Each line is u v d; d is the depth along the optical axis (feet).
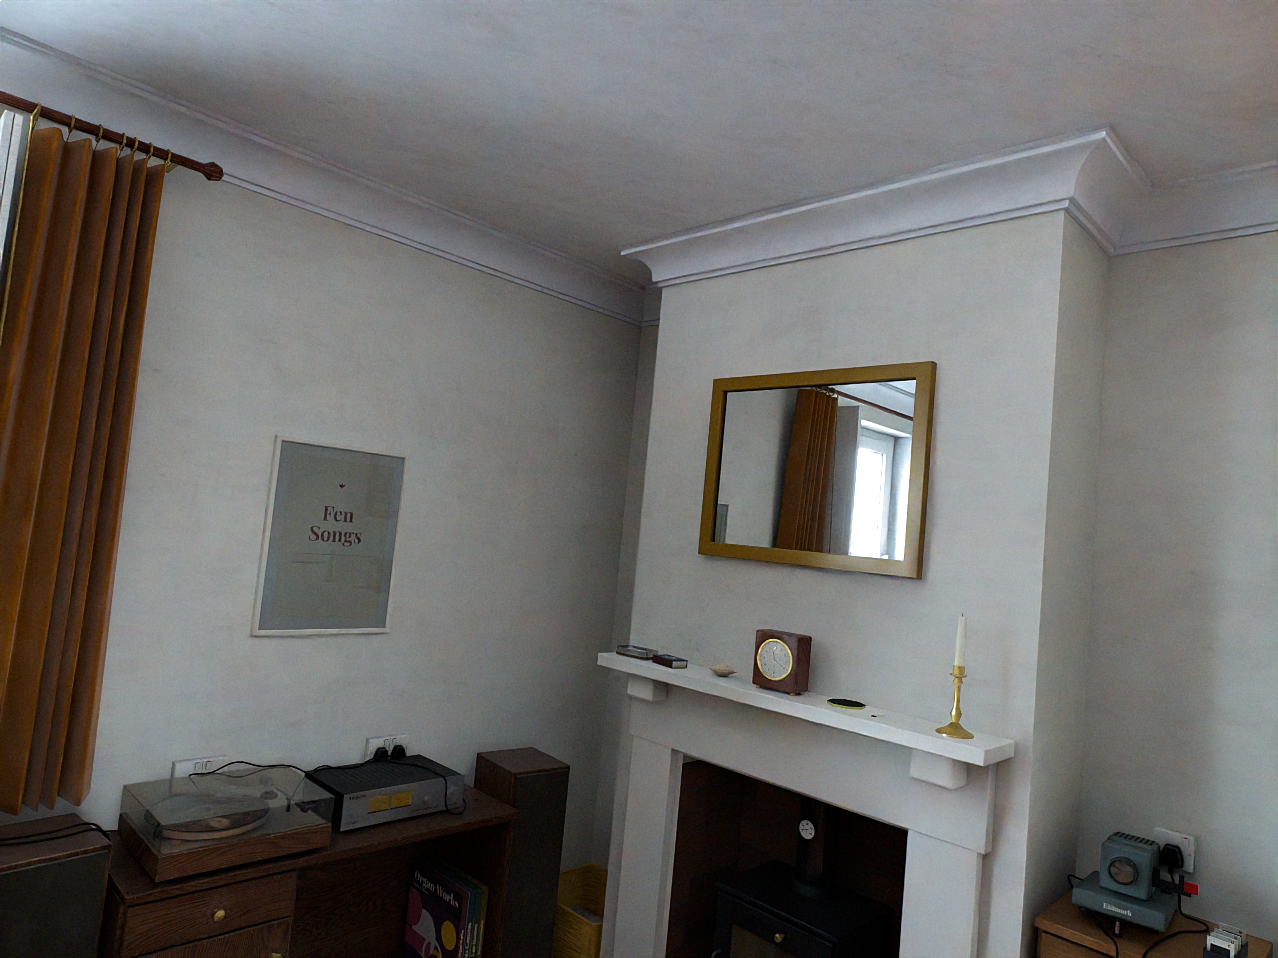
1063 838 7.160
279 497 8.409
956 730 6.610
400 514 9.357
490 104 6.932
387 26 5.951
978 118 6.434
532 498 10.791
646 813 9.136
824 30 5.525
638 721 9.356
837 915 8.005
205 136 7.722
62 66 6.775
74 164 6.785
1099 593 7.542
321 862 7.465
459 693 10.046
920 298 7.695
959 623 6.730
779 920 7.964
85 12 6.135
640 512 11.760
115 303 7.100
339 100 7.108
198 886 6.631
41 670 6.733
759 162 7.524
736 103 6.549
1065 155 6.661
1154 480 7.340
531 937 9.323
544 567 10.956
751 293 9.117
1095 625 7.535
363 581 9.084
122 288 7.045
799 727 7.897
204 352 7.925
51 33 6.470
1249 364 6.951
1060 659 7.019
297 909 8.616
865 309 8.090
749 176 7.831
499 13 5.674
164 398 7.686
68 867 6.176
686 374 9.659
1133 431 7.501
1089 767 7.436
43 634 6.734
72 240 6.696
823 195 8.078
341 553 8.897
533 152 7.754
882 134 6.817
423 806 8.467
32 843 6.295
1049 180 6.866
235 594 8.168
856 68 5.923
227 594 8.114
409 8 5.713
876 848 8.605
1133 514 7.424
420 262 9.561
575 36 5.857
